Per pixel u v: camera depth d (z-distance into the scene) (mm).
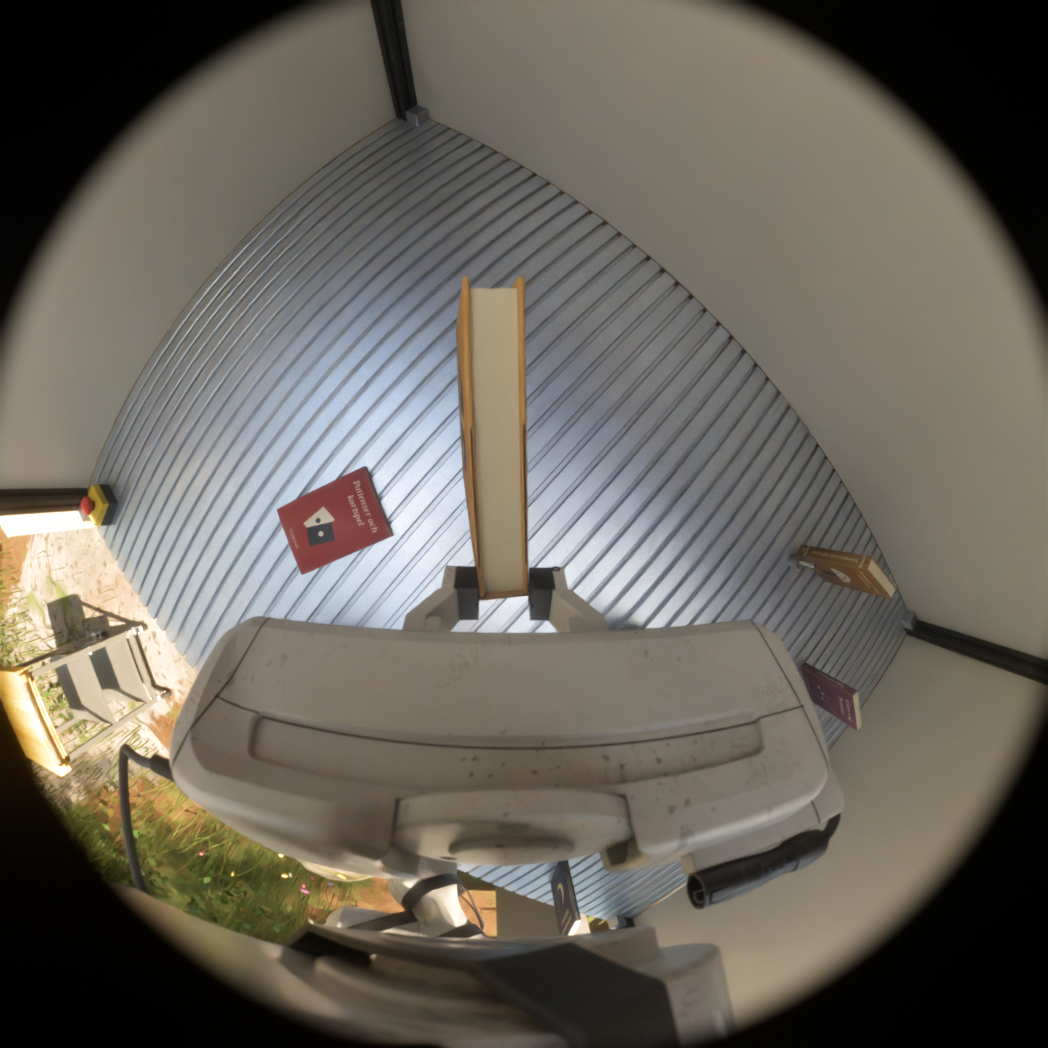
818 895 401
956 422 316
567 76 319
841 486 667
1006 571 324
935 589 560
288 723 84
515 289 121
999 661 371
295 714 85
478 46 309
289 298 561
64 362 314
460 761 83
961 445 328
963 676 471
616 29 203
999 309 154
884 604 701
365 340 579
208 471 564
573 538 623
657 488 643
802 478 656
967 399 276
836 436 592
